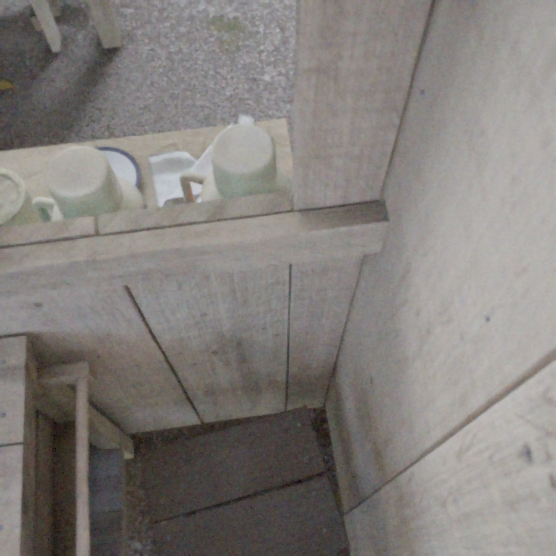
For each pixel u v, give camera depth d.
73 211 0.799
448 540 0.647
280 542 1.166
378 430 0.961
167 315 0.966
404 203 0.648
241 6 2.371
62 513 1.164
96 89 2.215
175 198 1.151
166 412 1.534
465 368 0.525
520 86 0.366
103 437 1.408
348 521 1.504
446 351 0.571
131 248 0.708
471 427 0.529
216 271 0.770
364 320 0.960
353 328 1.072
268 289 0.927
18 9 2.385
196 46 2.291
